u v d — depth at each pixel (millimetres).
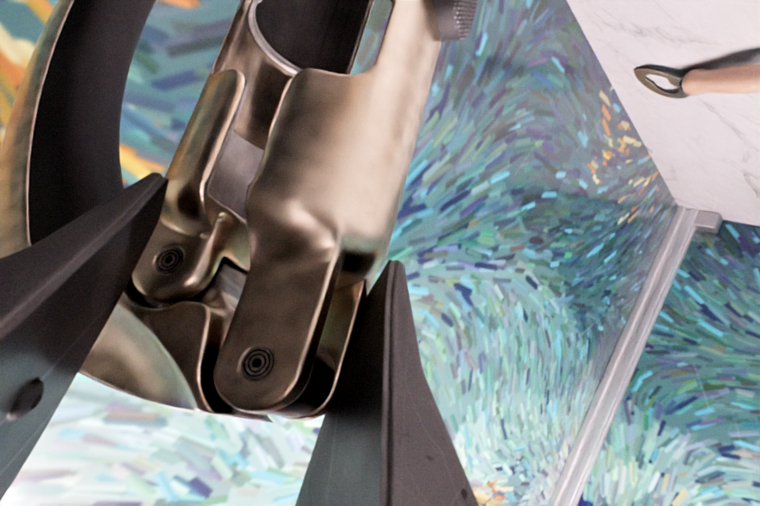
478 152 468
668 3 451
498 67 454
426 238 450
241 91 106
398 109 109
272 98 143
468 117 445
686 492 760
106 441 302
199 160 100
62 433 284
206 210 99
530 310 619
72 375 94
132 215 86
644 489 788
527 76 487
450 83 418
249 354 91
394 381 80
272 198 93
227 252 107
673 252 852
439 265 474
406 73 111
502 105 473
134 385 101
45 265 72
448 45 405
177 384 95
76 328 85
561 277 651
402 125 110
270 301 94
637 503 788
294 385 87
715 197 786
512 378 633
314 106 100
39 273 71
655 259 863
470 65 429
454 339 524
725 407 768
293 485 419
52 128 131
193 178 99
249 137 137
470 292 521
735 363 779
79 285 78
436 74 405
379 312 95
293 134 97
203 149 101
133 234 90
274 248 95
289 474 412
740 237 833
